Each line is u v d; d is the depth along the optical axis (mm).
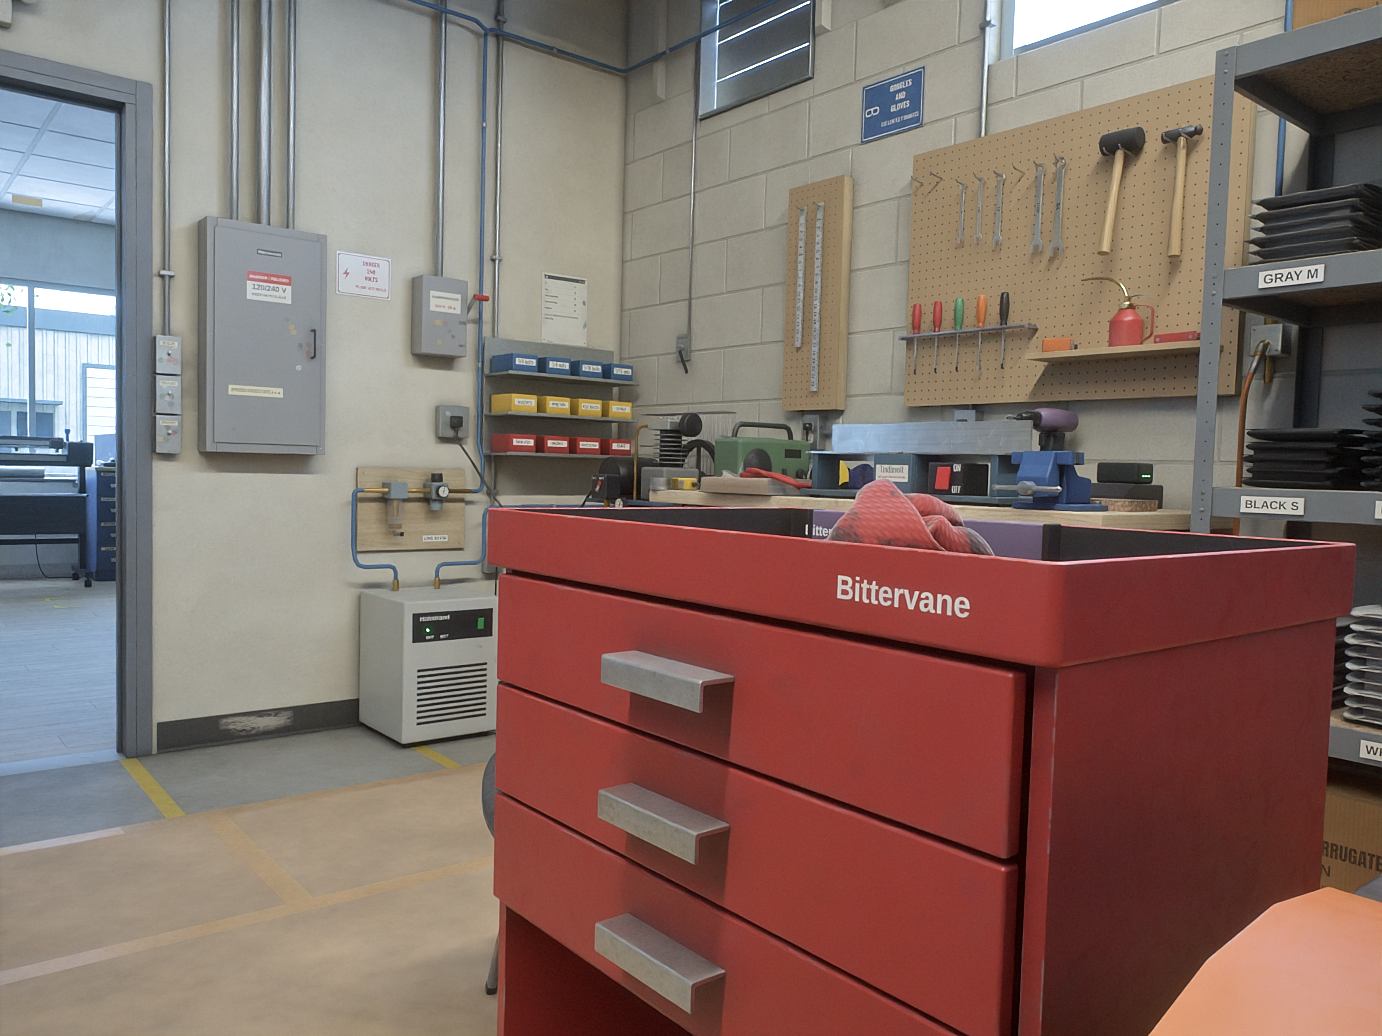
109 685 4322
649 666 813
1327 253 1891
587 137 4247
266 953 2024
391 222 3747
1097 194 2664
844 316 3390
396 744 3545
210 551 3425
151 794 2951
